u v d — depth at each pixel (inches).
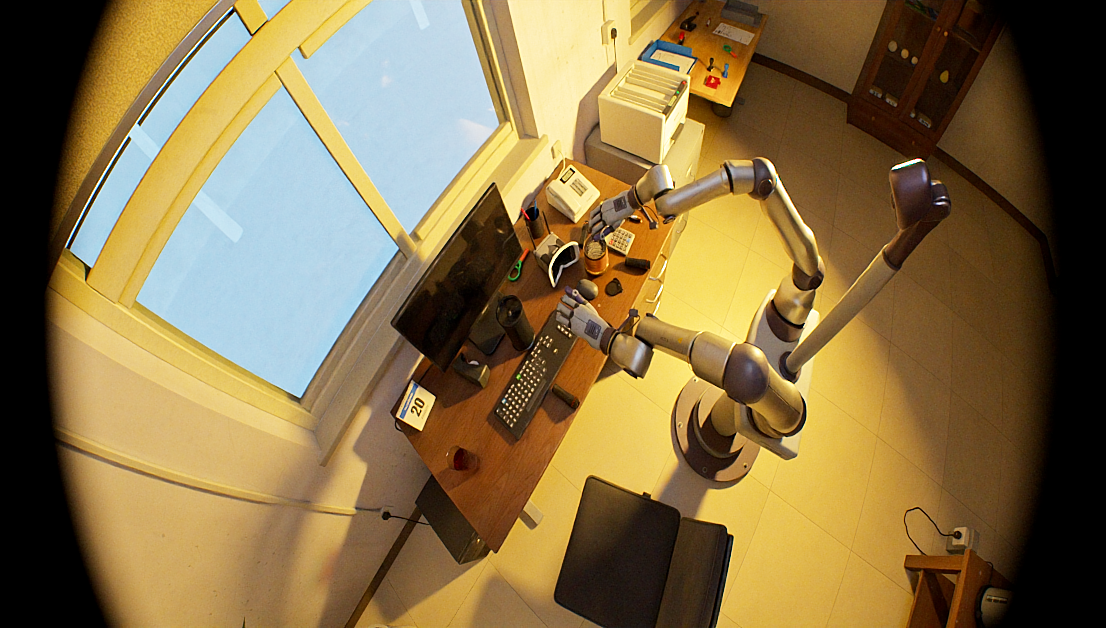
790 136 92.69
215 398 25.77
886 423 52.96
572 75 56.43
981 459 40.20
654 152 58.91
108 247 13.60
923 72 58.34
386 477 54.65
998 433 39.90
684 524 40.49
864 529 46.65
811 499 52.76
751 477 58.13
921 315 58.71
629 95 58.02
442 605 60.19
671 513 44.79
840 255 71.86
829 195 80.08
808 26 88.39
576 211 55.15
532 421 43.83
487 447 43.61
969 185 67.19
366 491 50.97
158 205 17.01
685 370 70.71
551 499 65.82
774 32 99.57
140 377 16.75
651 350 29.40
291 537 38.42
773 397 21.11
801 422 26.46
